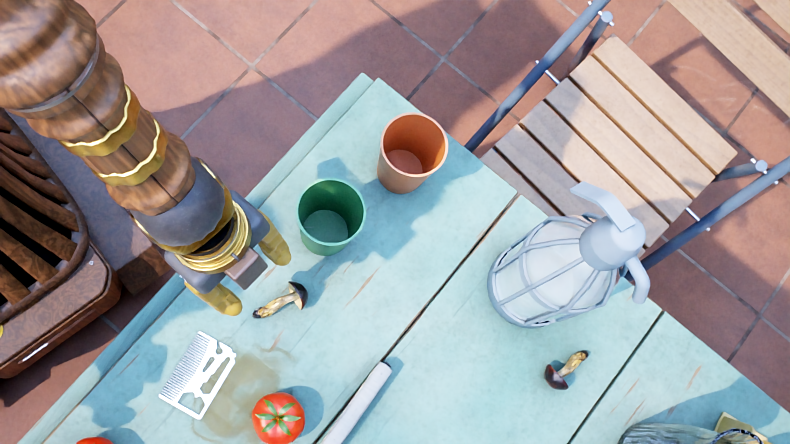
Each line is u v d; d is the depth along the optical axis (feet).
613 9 6.505
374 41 6.176
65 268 4.812
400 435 3.185
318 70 6.066
